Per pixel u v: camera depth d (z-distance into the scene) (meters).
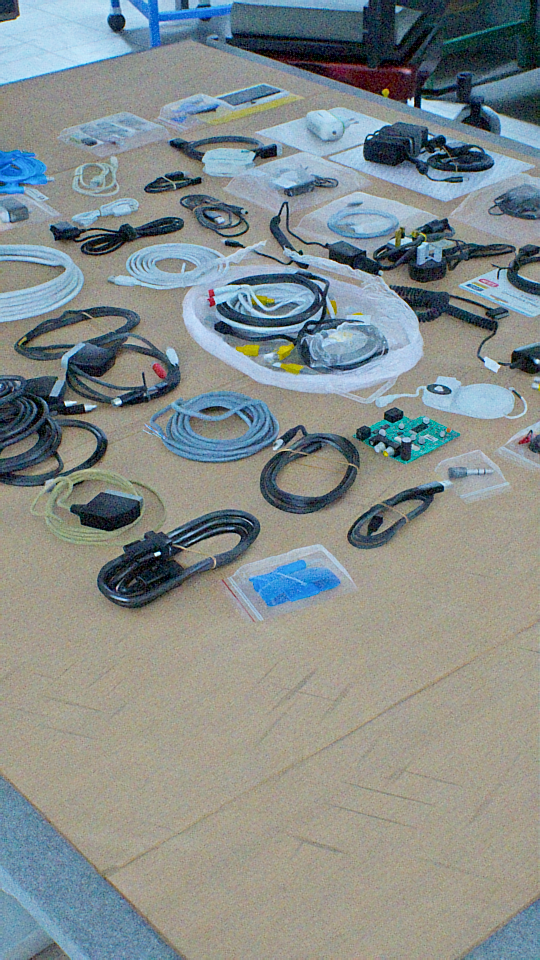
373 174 2.294
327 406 1.683
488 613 1.353
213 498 1.524
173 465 1.580
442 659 1.299
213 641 1.325
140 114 2.559
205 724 1.231
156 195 2.238
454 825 1.131
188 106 2.547
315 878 1.087
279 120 2.522
